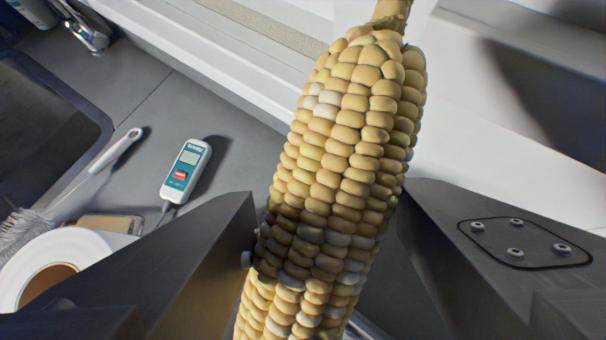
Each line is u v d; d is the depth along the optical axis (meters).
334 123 0.085
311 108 0.090
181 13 0.421
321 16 0.383
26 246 0.257
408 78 0.083
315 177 0.086
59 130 0.824
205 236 0.077
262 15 0.402
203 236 0.077
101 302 0.055
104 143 0.530
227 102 0.536
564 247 0.053
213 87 0.517
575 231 0.060
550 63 0.123
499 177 0.254
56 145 0.806
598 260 0.051
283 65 0.365
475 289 0.053
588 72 0.118
